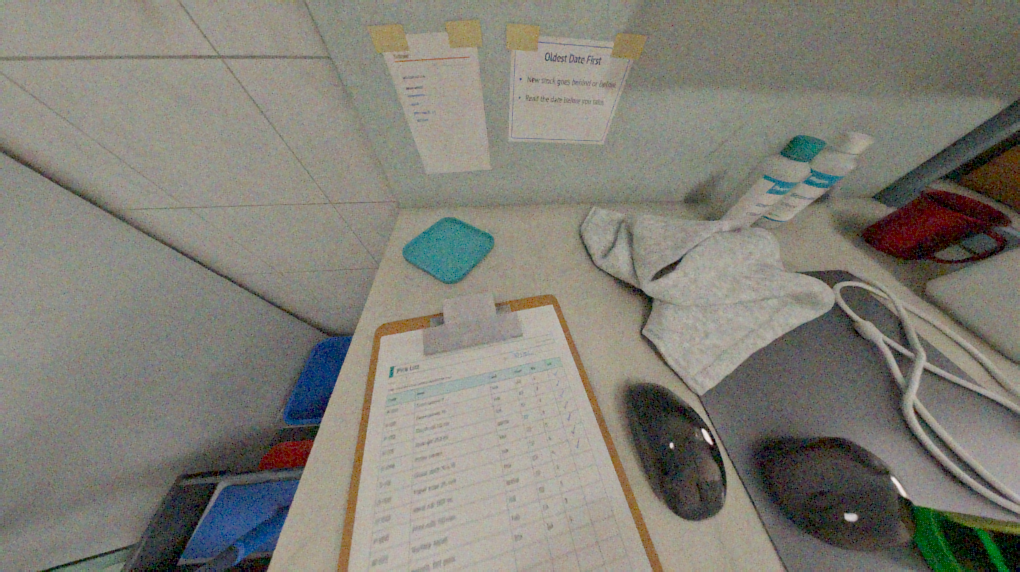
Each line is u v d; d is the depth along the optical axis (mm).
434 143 309
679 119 309
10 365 279
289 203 385
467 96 269
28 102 251
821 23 239
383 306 272
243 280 542
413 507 165
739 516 169
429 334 237
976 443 198
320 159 331
